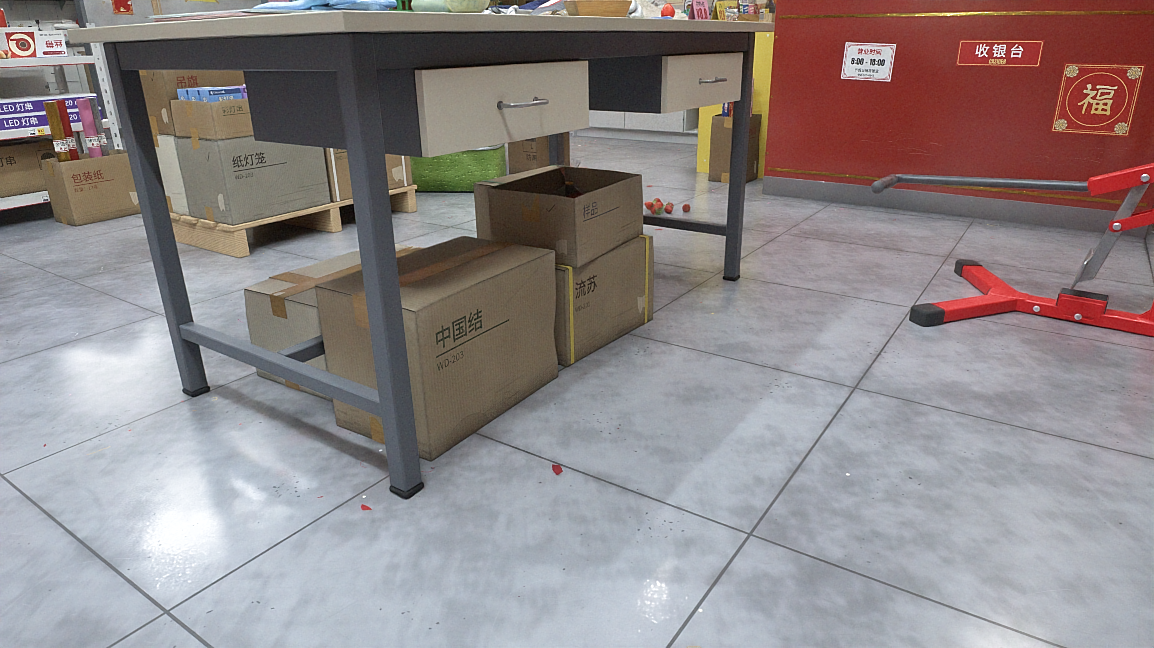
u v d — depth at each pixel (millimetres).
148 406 1538
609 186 1681
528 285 1482
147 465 1321
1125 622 931
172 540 1119
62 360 1771
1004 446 1344
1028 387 1567
